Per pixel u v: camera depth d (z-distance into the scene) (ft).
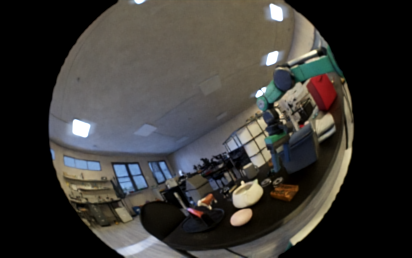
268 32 3.884
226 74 8.211
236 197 0.996
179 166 22.431
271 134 0.724
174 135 14.956
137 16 1.133
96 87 2.889
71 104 1.486
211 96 10.510
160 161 20.510
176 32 3.194
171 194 7.781
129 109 6.255
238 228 0.547
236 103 15.489
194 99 9.609
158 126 10.590
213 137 21.745
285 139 0.680
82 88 1.917
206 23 3.112
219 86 9.302
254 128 4.723
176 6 1.491
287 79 0.423
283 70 0.415
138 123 8.258
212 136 21.842
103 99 3.925
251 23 3.169
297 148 0.795
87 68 1.429
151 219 1.373
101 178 5.916
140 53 3.344
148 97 6.472
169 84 6.502
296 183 0.607
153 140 12.888
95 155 6.922
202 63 6.074
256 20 2.765
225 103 13.630
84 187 2.373
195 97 9.397
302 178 0.571
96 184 4.740
